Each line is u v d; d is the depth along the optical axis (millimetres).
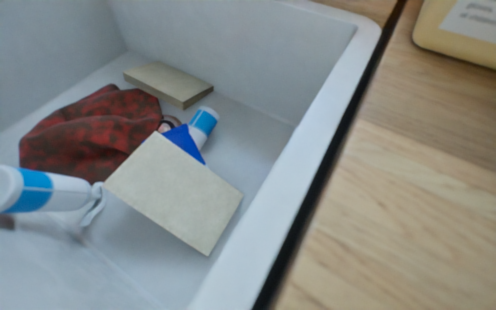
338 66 240
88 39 526
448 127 195
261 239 141
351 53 254
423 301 124
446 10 219
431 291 127
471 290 127
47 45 464
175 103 472
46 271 196
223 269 131
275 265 270
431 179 166
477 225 148
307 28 327
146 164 332
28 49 441
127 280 319
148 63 600
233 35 405
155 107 499
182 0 410
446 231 146
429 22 234
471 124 197
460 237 144
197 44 470
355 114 228
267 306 159
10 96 448
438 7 223
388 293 126
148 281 321
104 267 312
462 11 213
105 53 574
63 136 391
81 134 396
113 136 416
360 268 133
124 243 349
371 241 141
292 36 348
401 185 163
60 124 397
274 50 383
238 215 376
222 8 378
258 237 142
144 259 337
